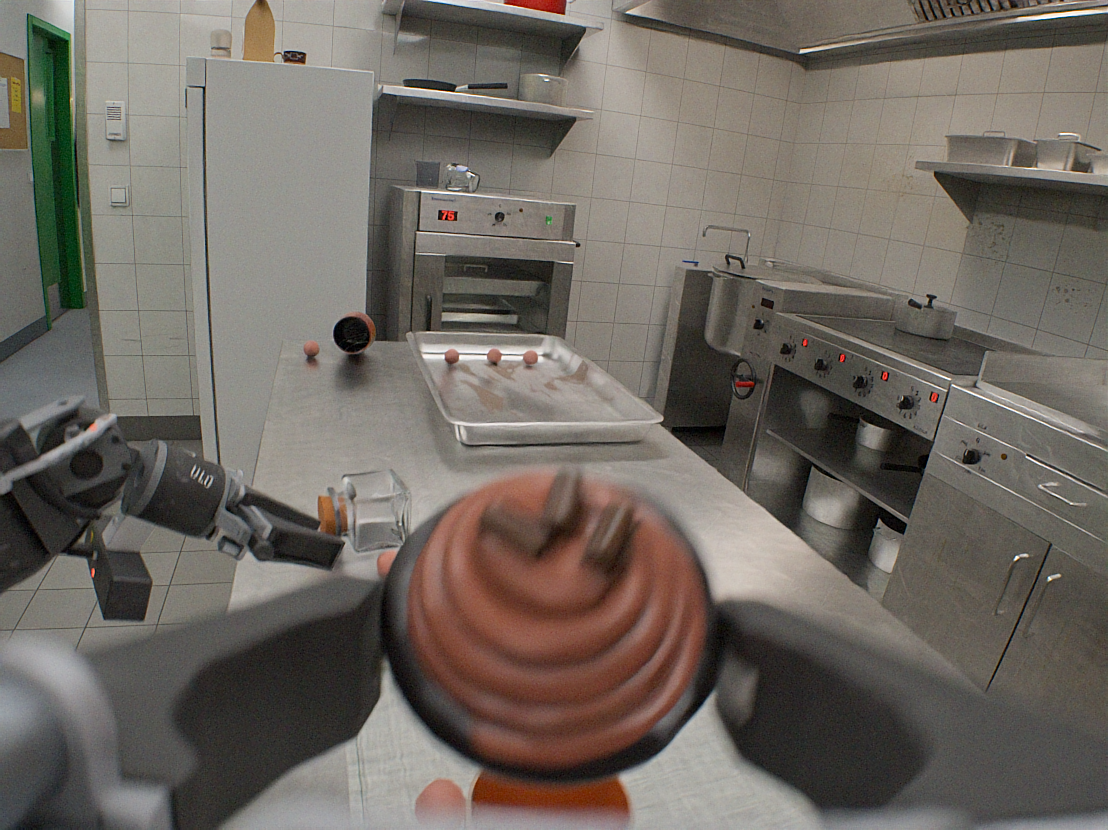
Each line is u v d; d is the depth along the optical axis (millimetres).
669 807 397
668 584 113
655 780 418
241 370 2365
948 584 1693
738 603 126
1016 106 2151
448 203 2374
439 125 2830
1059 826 54
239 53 2494
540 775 108
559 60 2873
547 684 103
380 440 904
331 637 109
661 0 2827
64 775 51
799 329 2258
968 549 1635
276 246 2251
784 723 105
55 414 383
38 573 1920
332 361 1230
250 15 2091
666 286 3431
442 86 2545
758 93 3195
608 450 954
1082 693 1319
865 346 1970
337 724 111
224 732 88
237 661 90
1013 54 2135
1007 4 1990
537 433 931
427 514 725
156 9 2340
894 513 1940
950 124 2434
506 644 102
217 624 98
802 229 3325
